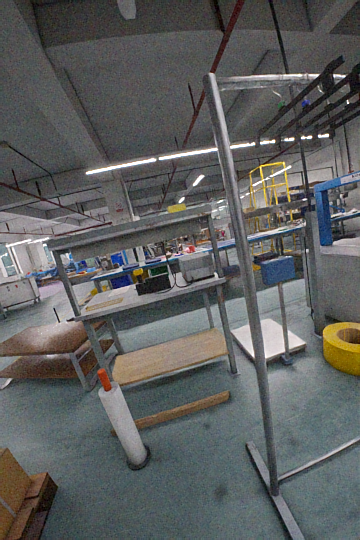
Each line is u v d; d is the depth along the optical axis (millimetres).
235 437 979
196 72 2646
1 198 4756
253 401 1170
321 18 1642
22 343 1822
